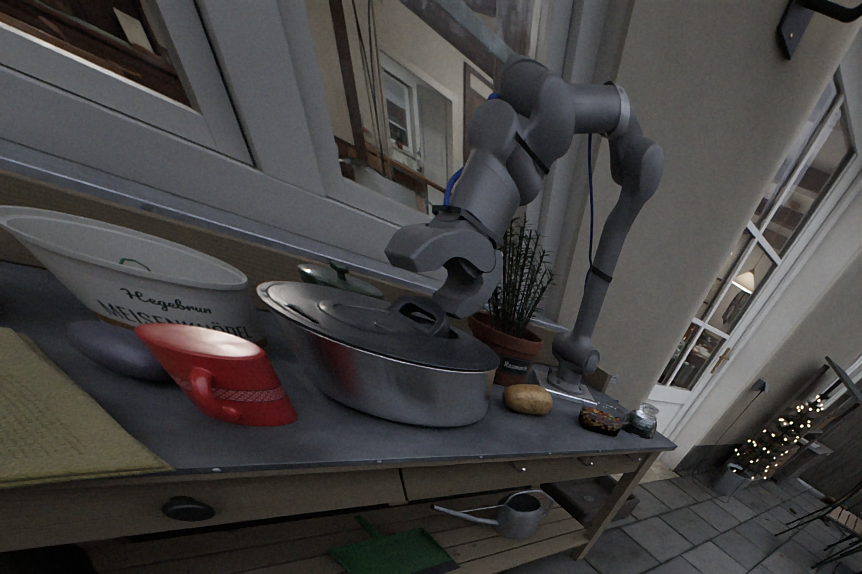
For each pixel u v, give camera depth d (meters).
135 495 0.314
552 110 0.357
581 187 0.712
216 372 0.298
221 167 0.479
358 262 0.599
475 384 0.447
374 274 0.608
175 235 0.423
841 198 1.376
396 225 0.643
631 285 0.964
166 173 0.460
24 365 0.286
